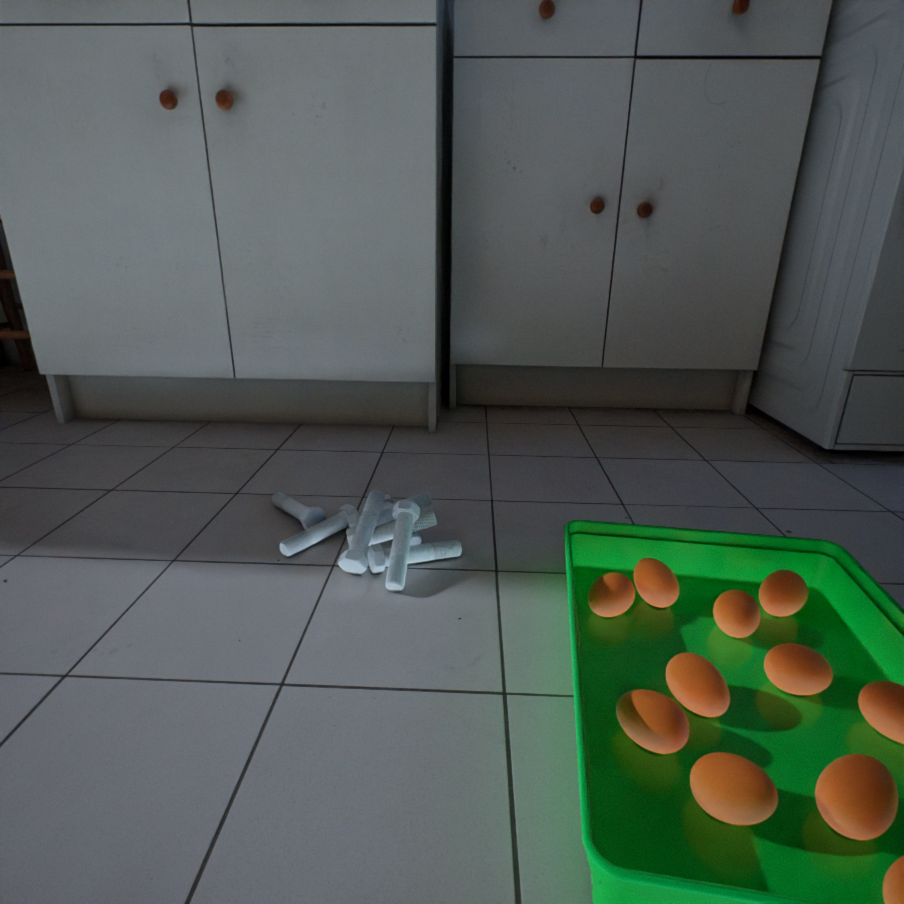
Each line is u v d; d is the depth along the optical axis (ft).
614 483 3.155
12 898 1.151
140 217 3.480
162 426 4.014
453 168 3.856
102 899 1.151
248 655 1.827
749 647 1.876
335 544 2.494
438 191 3.559
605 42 3.570
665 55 3.581
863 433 3.459
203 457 3.460
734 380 4.470
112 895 1.158
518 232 3.980
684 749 1.496
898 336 3.249
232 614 2.024
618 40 3.563
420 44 3.106
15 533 2.555
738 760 1.290
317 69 3.167
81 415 4.157
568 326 4.192
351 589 2.176
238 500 2.900
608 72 3.625
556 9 3.521
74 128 3.323
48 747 1.491
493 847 1.258
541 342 4.241
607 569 2.305
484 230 3.985
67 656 1.813
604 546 2.289
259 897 1.157
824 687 1.635
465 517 2.750
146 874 1.197
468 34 3.585
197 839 1.268
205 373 3.810
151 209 3.461
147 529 2.603
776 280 4.165
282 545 2.373
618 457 3.536
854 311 3.284
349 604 2.087
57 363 3.828
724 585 2.213
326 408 4.060
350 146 3.295
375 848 1.253
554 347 4.250
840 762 1.304
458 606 2.082
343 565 2.236
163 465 3.332
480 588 2.191
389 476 3.214
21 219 3.513
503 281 4.099
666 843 1.262
